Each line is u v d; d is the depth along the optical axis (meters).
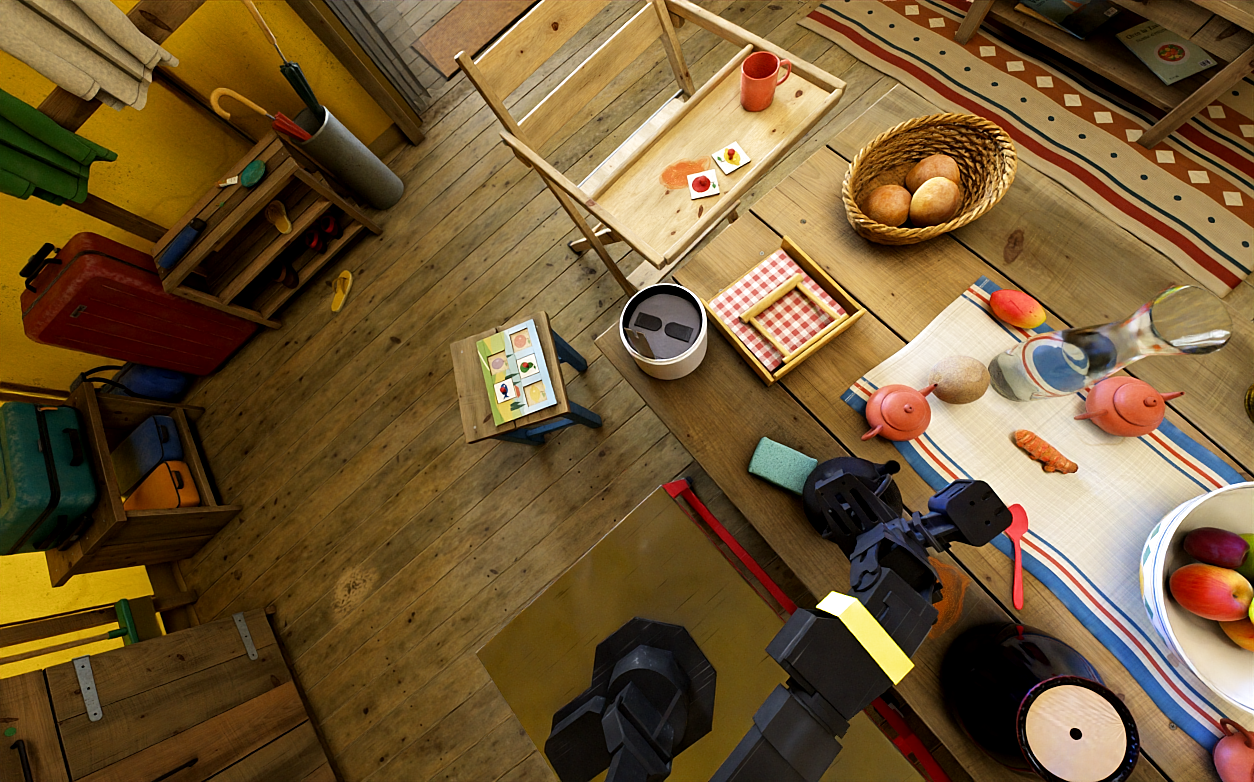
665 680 0.569
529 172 1.848
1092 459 0.559
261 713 1.330
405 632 1.499
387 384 1.756
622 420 1.501
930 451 0.607
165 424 1.760
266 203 1.874
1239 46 0.993
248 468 1.825
